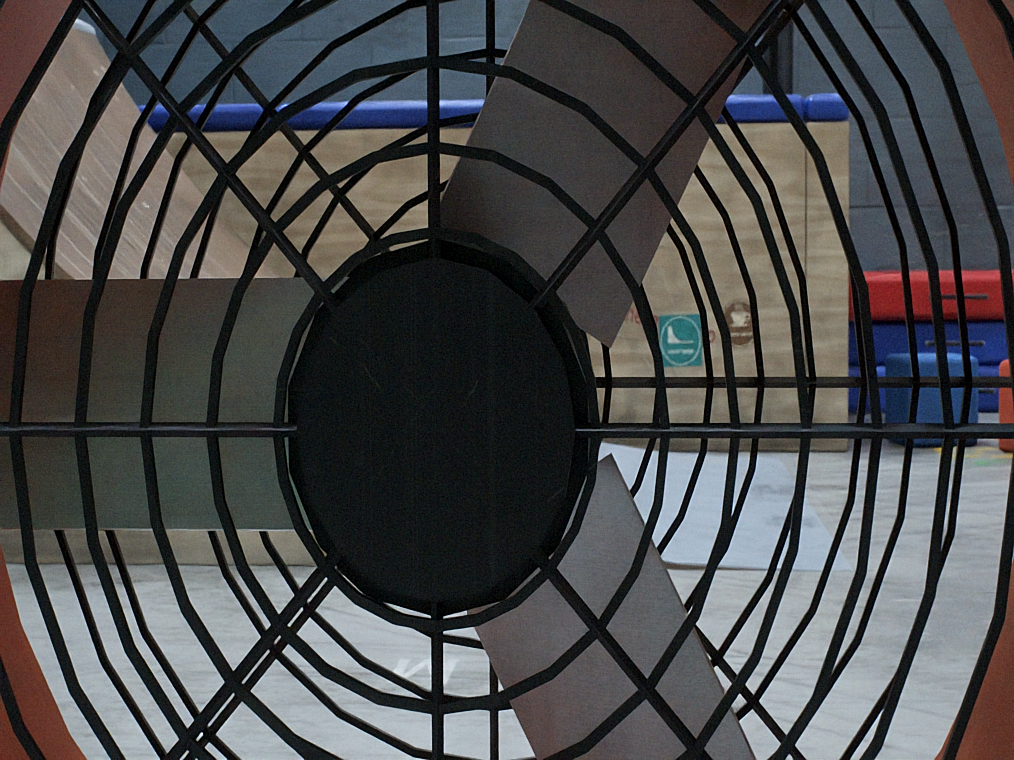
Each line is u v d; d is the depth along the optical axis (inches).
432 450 20.46
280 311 25.45
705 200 136.48
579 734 25.17
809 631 71.84
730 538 27.89
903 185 19.81
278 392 20.62
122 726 58.18
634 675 20.37
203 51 206.31
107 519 24.70
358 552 20.61
